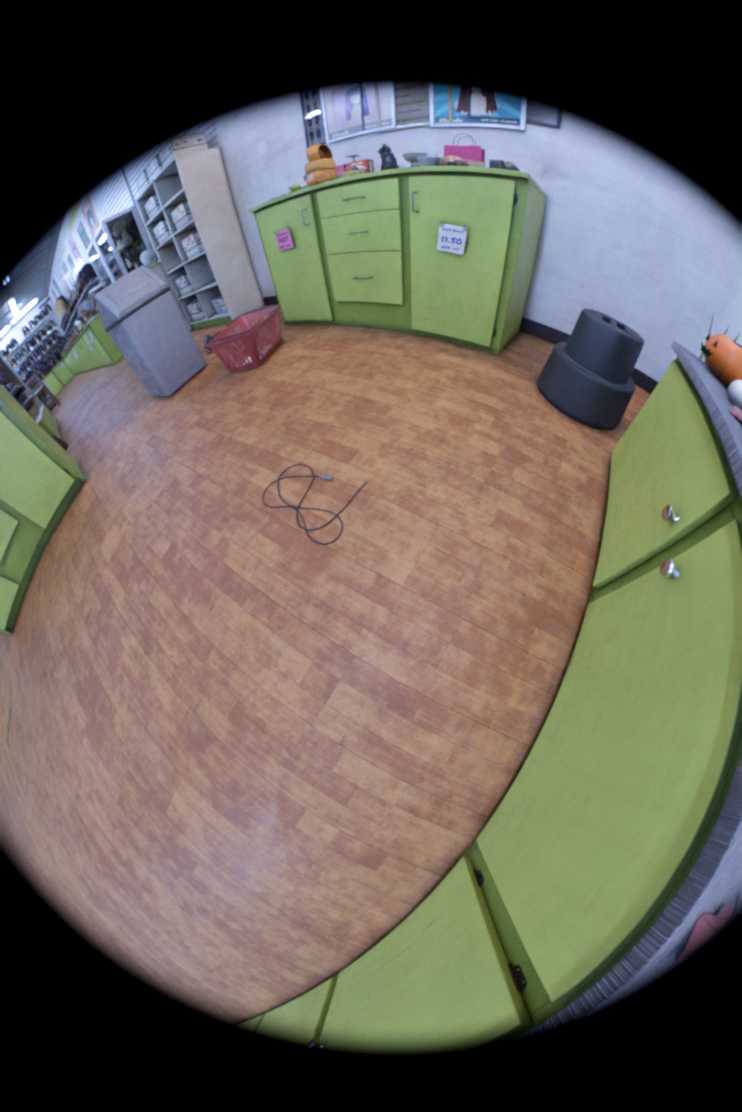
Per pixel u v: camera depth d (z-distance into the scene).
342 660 0.587
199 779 0.466
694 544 0.283
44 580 0.712
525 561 0.658
